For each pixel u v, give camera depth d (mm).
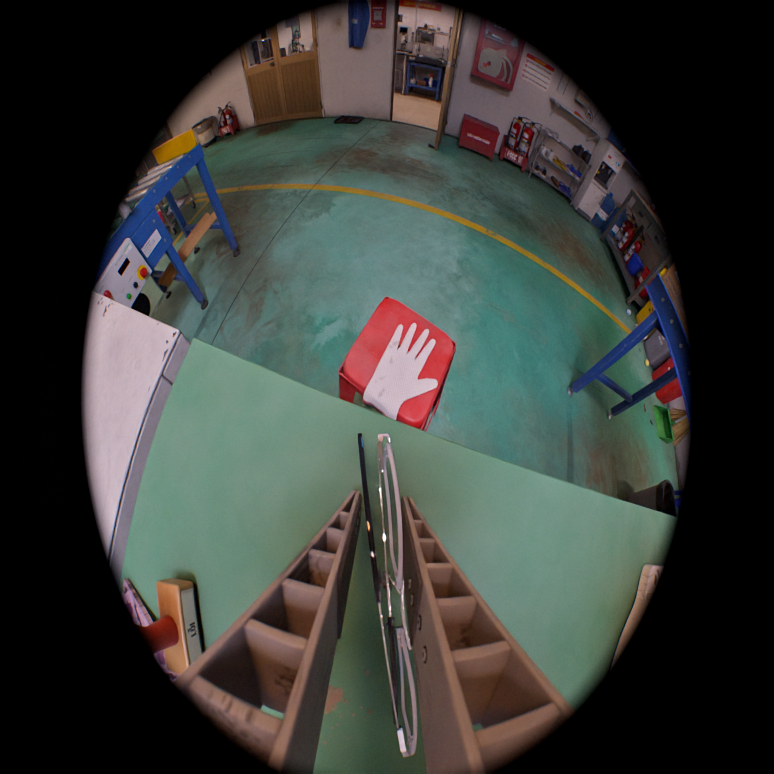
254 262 1244
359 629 99
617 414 966
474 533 120
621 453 958
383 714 81
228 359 146
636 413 1069
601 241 1924
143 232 552
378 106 2257
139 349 145
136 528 95
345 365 525
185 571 95
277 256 1260
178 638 66
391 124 2333
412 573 60
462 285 1245
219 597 94
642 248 1467
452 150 2090
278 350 1036
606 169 1465
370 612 103
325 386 990
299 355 1033
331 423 136
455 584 52
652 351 1226
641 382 1178
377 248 1303
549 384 1072
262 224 1391
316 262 1243
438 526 121
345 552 59
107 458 106
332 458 130
